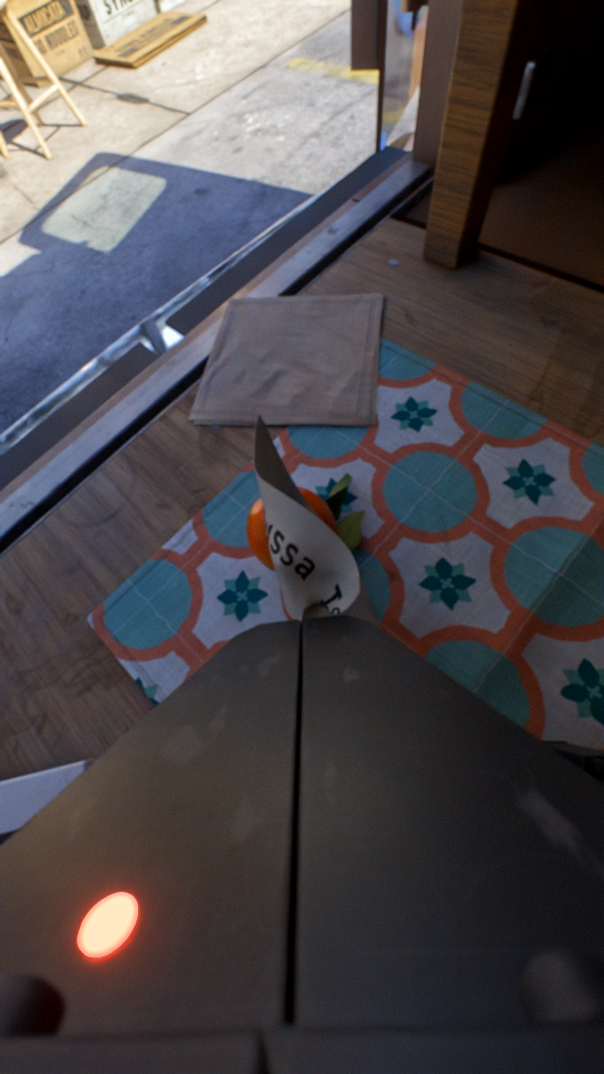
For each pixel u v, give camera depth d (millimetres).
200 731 56
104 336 1251
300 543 98
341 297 386
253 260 567
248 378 361
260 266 559
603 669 229
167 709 63
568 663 233
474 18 245
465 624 249
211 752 51
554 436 292
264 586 280
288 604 94
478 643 243
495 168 321
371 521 287
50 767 256
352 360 349
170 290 1293
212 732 55
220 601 281
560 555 254
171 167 1625
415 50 581
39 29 2112
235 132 1662
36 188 1744
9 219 1667
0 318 1382
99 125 1911
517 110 378
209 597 283
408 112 1515
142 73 2100
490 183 329
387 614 260
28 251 1535
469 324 350
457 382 325
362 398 330
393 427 317
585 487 273
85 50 2283
